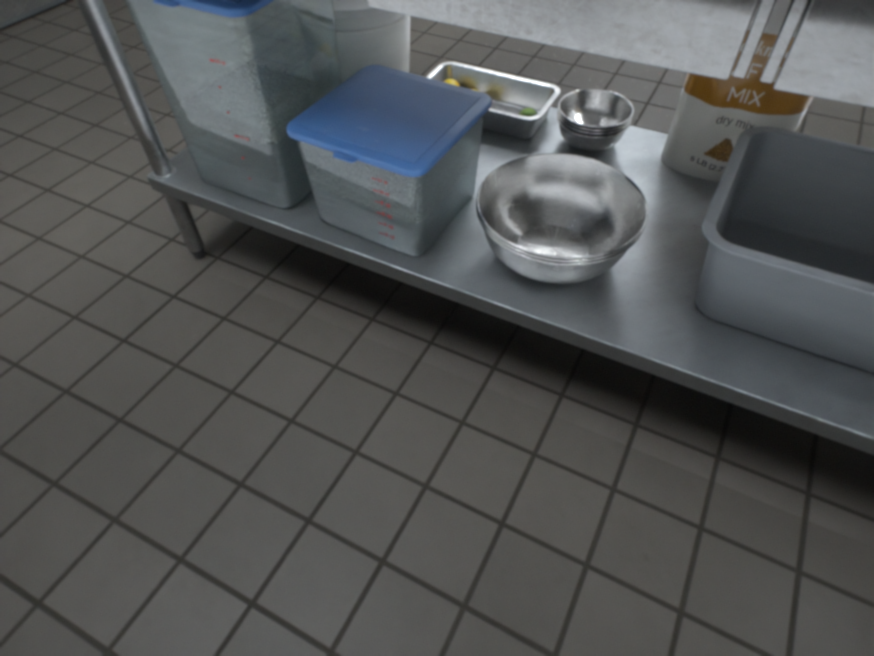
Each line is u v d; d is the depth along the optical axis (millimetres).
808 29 588
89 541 1059
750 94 1156
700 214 1231
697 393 1243
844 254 1141
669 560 1022
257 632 958
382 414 1221
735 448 1159
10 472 1149
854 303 877
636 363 1011
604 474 1126
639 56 675
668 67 669
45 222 1637
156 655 940
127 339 1363
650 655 929
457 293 1107
